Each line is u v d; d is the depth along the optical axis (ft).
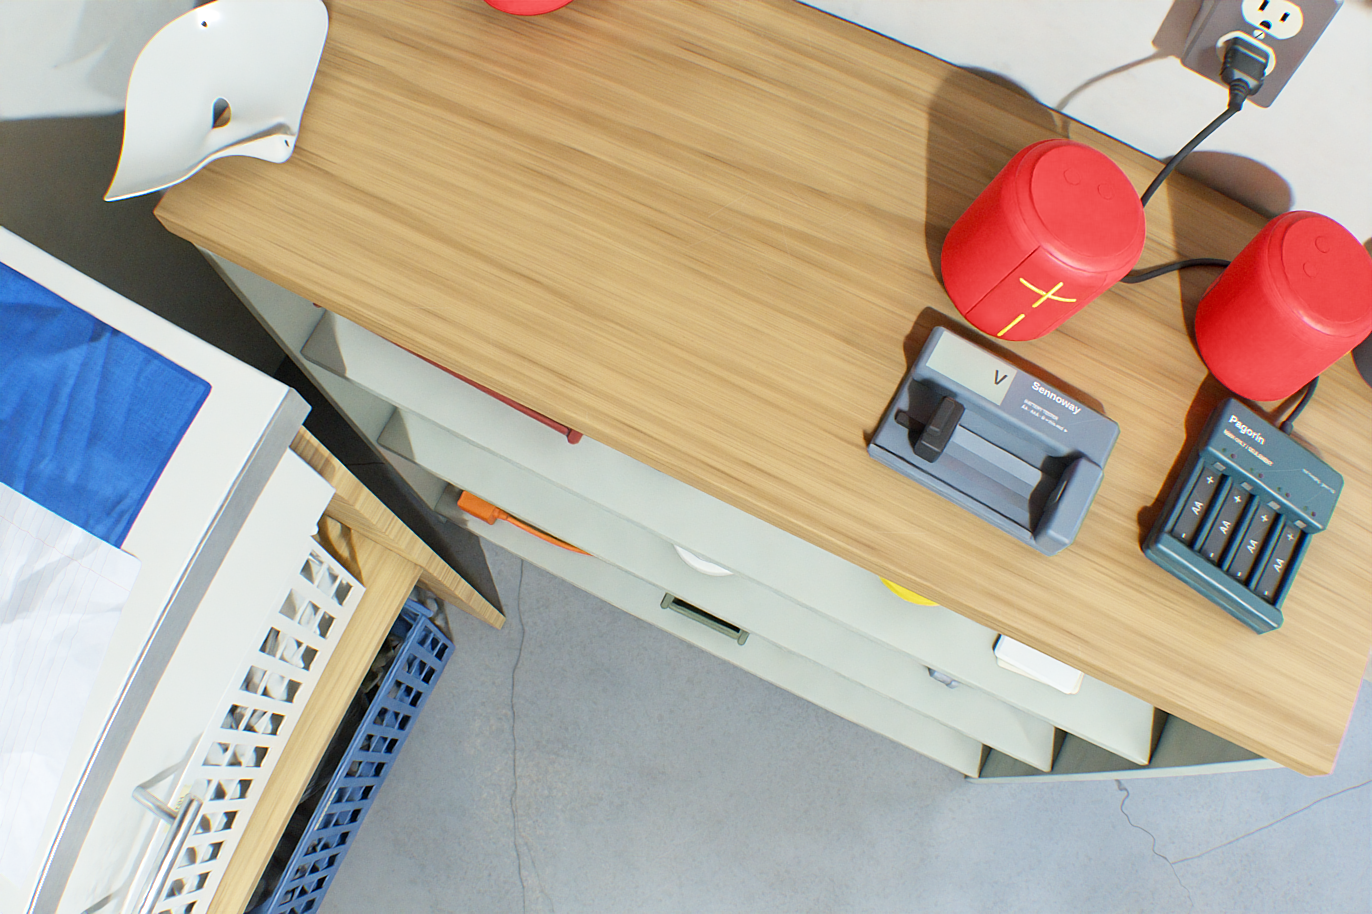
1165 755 2.515
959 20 2.154
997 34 2.136
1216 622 1.881
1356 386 2.022
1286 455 1.882
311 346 2.938
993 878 4.359
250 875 3.090
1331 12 1.477
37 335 1.922
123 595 1.769
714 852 4.411
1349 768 4.446
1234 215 2.138
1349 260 1.707
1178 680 1.851
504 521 4.587
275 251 2.115
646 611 4.472
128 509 1.815
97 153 3.204
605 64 2.242
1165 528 1.877
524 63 2.245
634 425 2.000
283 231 2.129
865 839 4.422
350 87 2.235
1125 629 1.881
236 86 2.233
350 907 4.325
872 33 2.267
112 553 1.789
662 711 4.592
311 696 3.266
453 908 4.333
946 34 2.214
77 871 1.794
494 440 2.854
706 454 1.983
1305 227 1.725
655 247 2.109
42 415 1.871
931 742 4.302
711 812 4.462
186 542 1.801
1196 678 1.851
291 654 3.292
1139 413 2.004
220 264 2.386
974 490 1.934
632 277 2.089
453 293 2.082
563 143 2.182
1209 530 1.895
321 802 3.656
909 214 2.130
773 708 4.593
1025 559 1.922
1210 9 1.644
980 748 4.292
